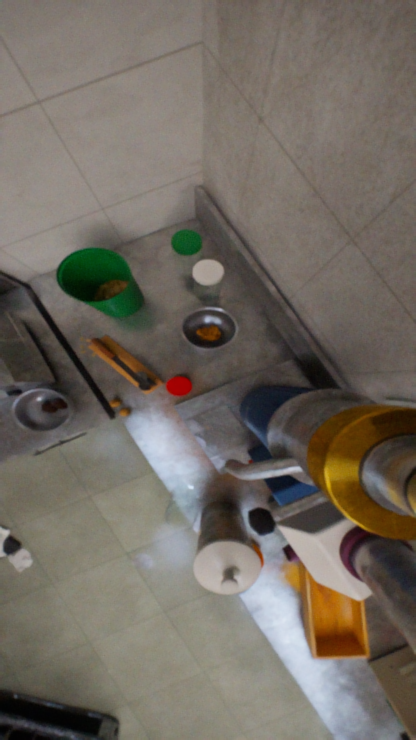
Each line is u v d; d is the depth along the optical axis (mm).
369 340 391
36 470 1469
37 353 593
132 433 609
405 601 313
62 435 610
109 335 624
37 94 311
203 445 572
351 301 373
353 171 255
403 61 179
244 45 275
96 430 1481
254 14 246
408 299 289
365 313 363
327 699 573
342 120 236
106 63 307
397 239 258
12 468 1470
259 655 1405
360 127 226
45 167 397
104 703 1393
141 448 607
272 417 314
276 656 1404
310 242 372
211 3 279
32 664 1407
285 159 320
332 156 265
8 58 274
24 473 1468
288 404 308
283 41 239
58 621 1419
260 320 624
